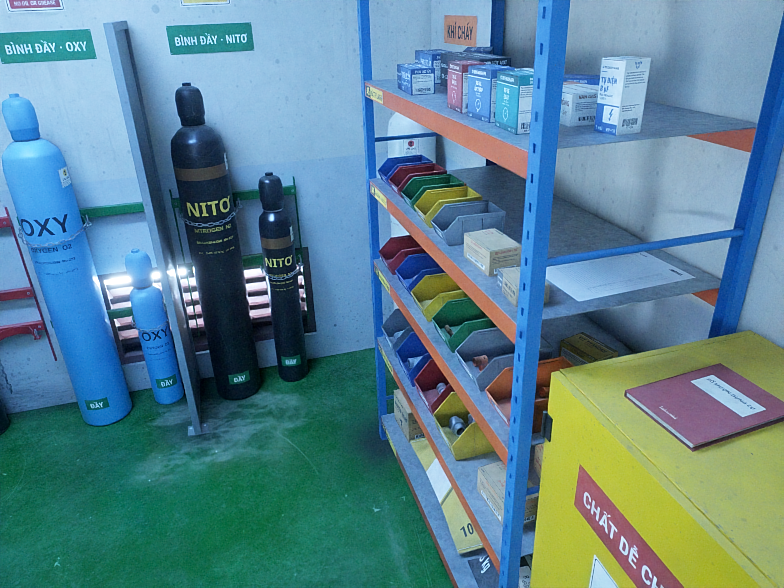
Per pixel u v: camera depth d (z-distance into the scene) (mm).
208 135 2396
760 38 1108
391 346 2240
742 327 1251
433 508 2074
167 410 2846
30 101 2359
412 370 2035
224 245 2566
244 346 2802
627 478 920
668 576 858
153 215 2227
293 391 2953
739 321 1256
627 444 921
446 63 1700
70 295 2459
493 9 2016
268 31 2500
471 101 1261
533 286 1051
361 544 2104
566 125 1161
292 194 2786
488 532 1491
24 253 2585
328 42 2585
